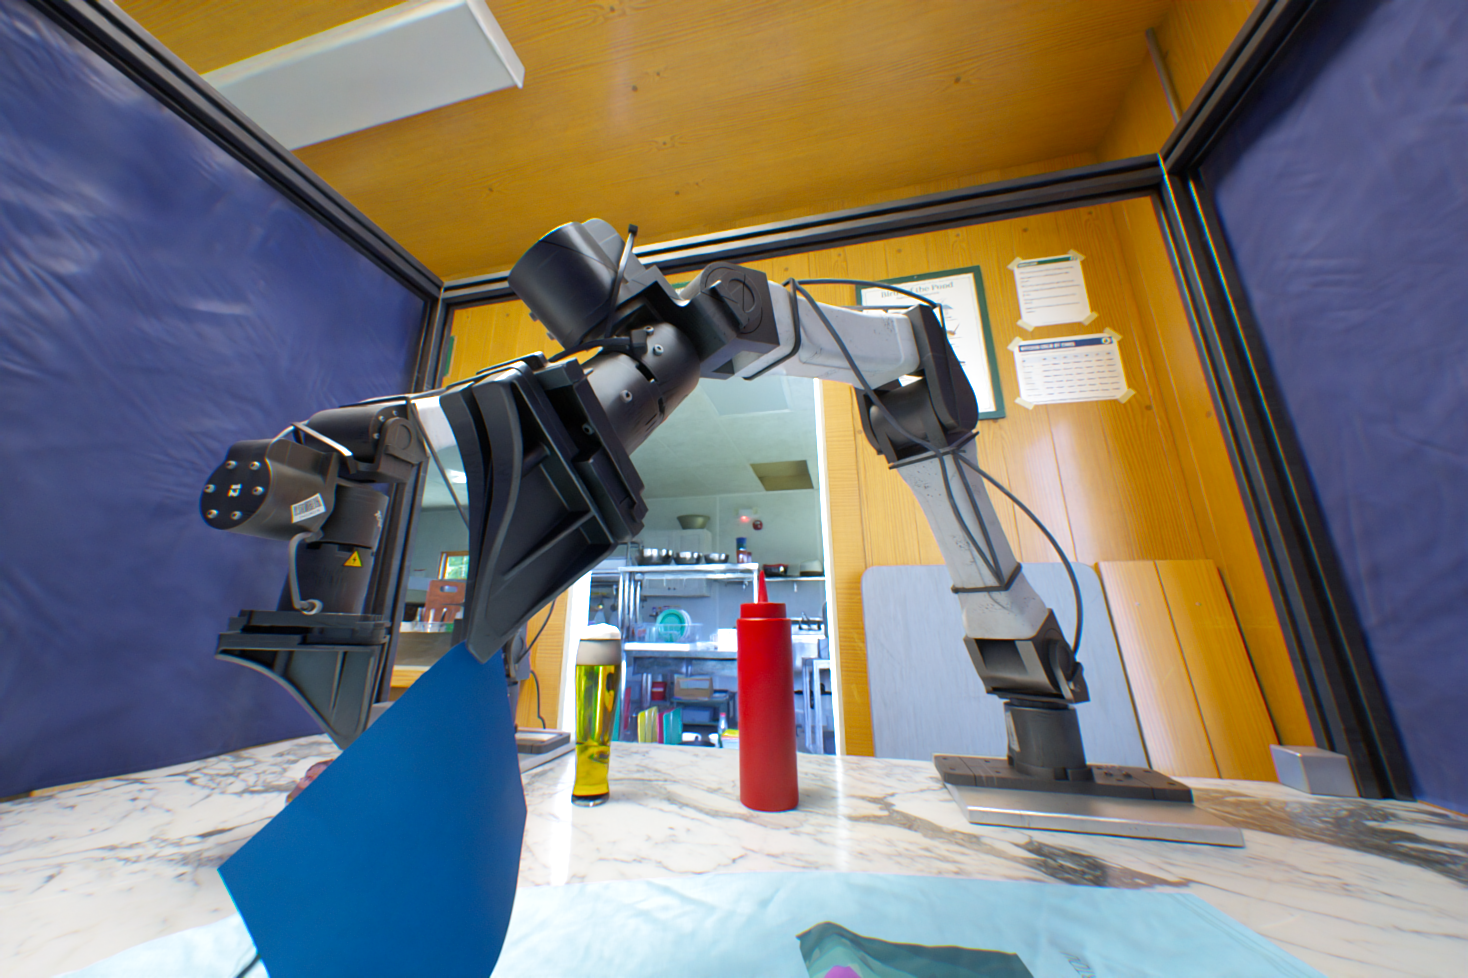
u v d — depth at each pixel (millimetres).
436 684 206
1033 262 1657
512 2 1306
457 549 7141
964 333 1644
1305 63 542
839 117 1602
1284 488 567
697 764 585
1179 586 1265
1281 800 473
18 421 483
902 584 1425
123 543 559
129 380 571
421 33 1311
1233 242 648
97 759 526
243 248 687
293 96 1470
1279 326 590
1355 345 509
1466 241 416
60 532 512
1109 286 1576
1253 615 1179
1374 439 496
